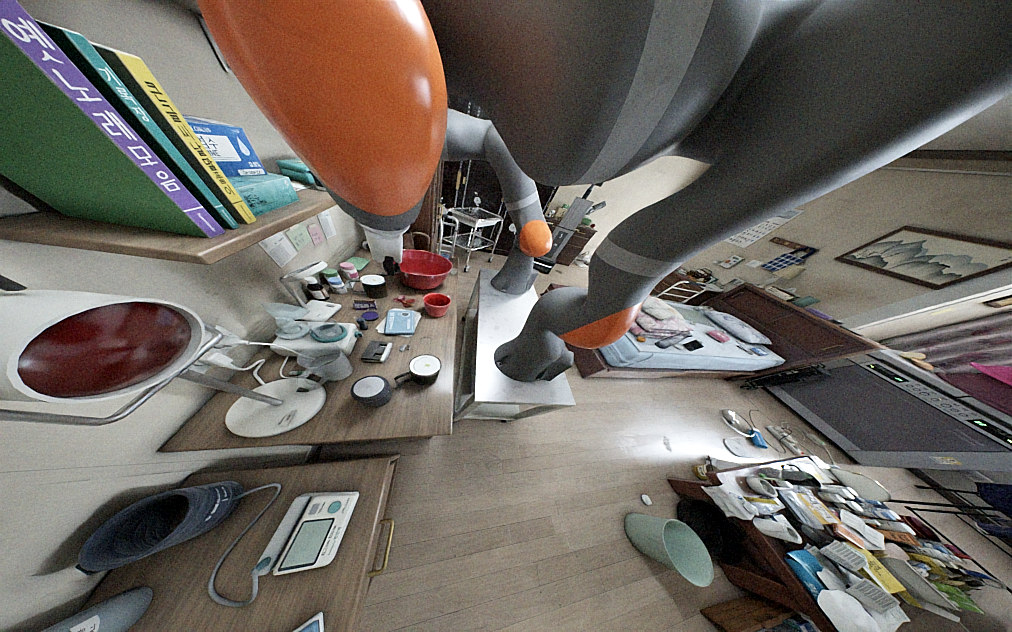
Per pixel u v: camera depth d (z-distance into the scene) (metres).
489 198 2.499
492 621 0.695
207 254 0.251
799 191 0.174
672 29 0.105
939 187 1.447
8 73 0.149
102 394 0.190
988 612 1.113
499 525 0.880
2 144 0.181
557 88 0.125
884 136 0.136
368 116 0.110
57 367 0.158
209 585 0.333
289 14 0.079
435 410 0.539
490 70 0.146
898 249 1.544
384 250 0.307
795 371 1.887
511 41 0.126
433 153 0.147
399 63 0.097
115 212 0.235
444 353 0.689
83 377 0.173
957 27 0.107
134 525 0.326
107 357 0.182
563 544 0.886
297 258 0.642
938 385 1.472
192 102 0.347
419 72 0.103
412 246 1.066
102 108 0.176
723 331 1.900
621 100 0.125
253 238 0.307
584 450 1.224
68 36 0.157
